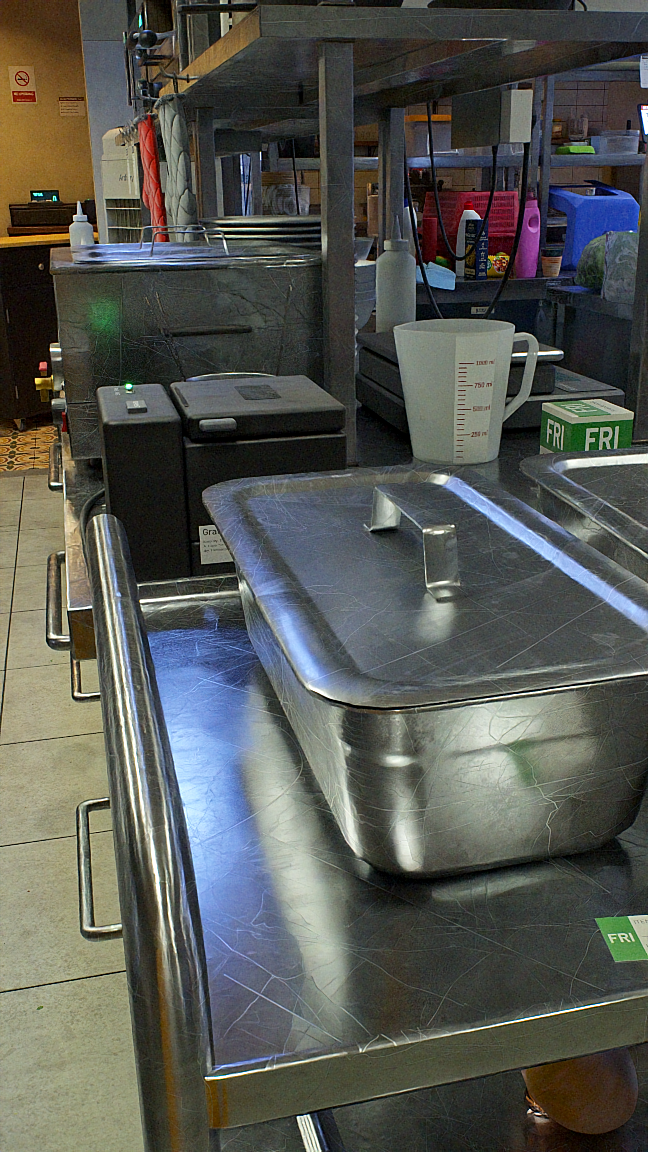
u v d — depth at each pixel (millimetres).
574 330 3067
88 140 6689
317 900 439
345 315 1153
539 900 436
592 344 2969
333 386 1176
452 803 422
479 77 1733
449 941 414
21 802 2138
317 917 429
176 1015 326
